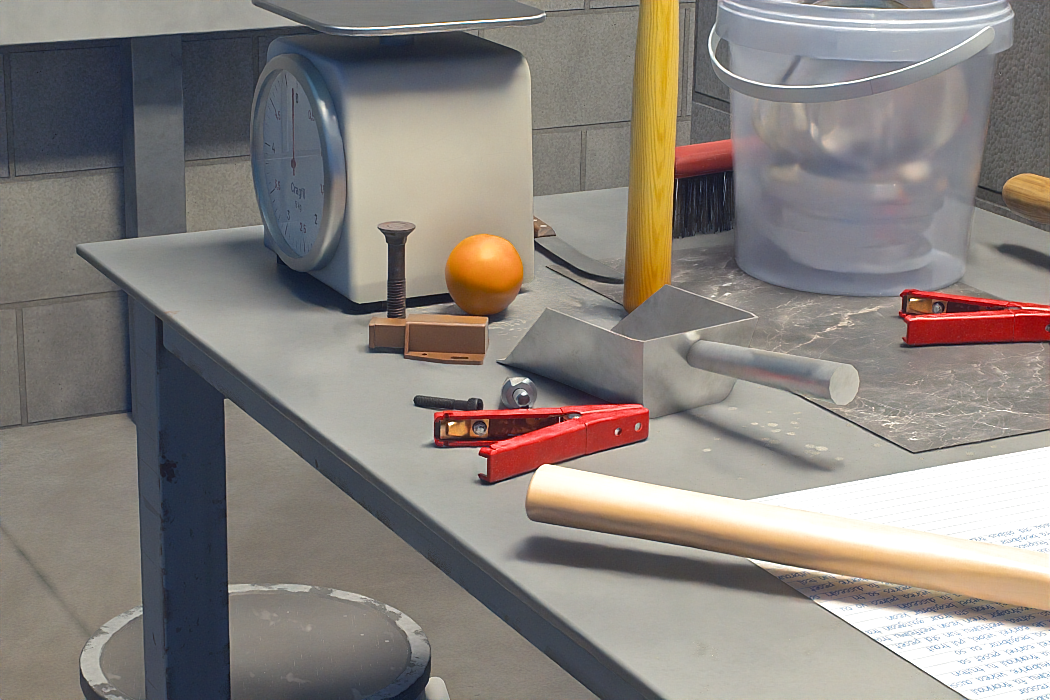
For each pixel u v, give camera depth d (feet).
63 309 12.012
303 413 4.223
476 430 4.057
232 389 4.854
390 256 4.694
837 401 3.931
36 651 9.450
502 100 4.878
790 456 4.045
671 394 4.233
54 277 11.943
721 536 3.466
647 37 4.650
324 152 4.746
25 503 11.035
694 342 4.209
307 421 4.185
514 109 4.895
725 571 3.543
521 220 4.955
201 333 4.690
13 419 12.050
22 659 9.374
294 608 6.983
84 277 12.018
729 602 3.430
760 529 3.451
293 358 4.540
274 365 4.494
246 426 12.150
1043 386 4.432
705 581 3.505
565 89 13.032
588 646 3.298
